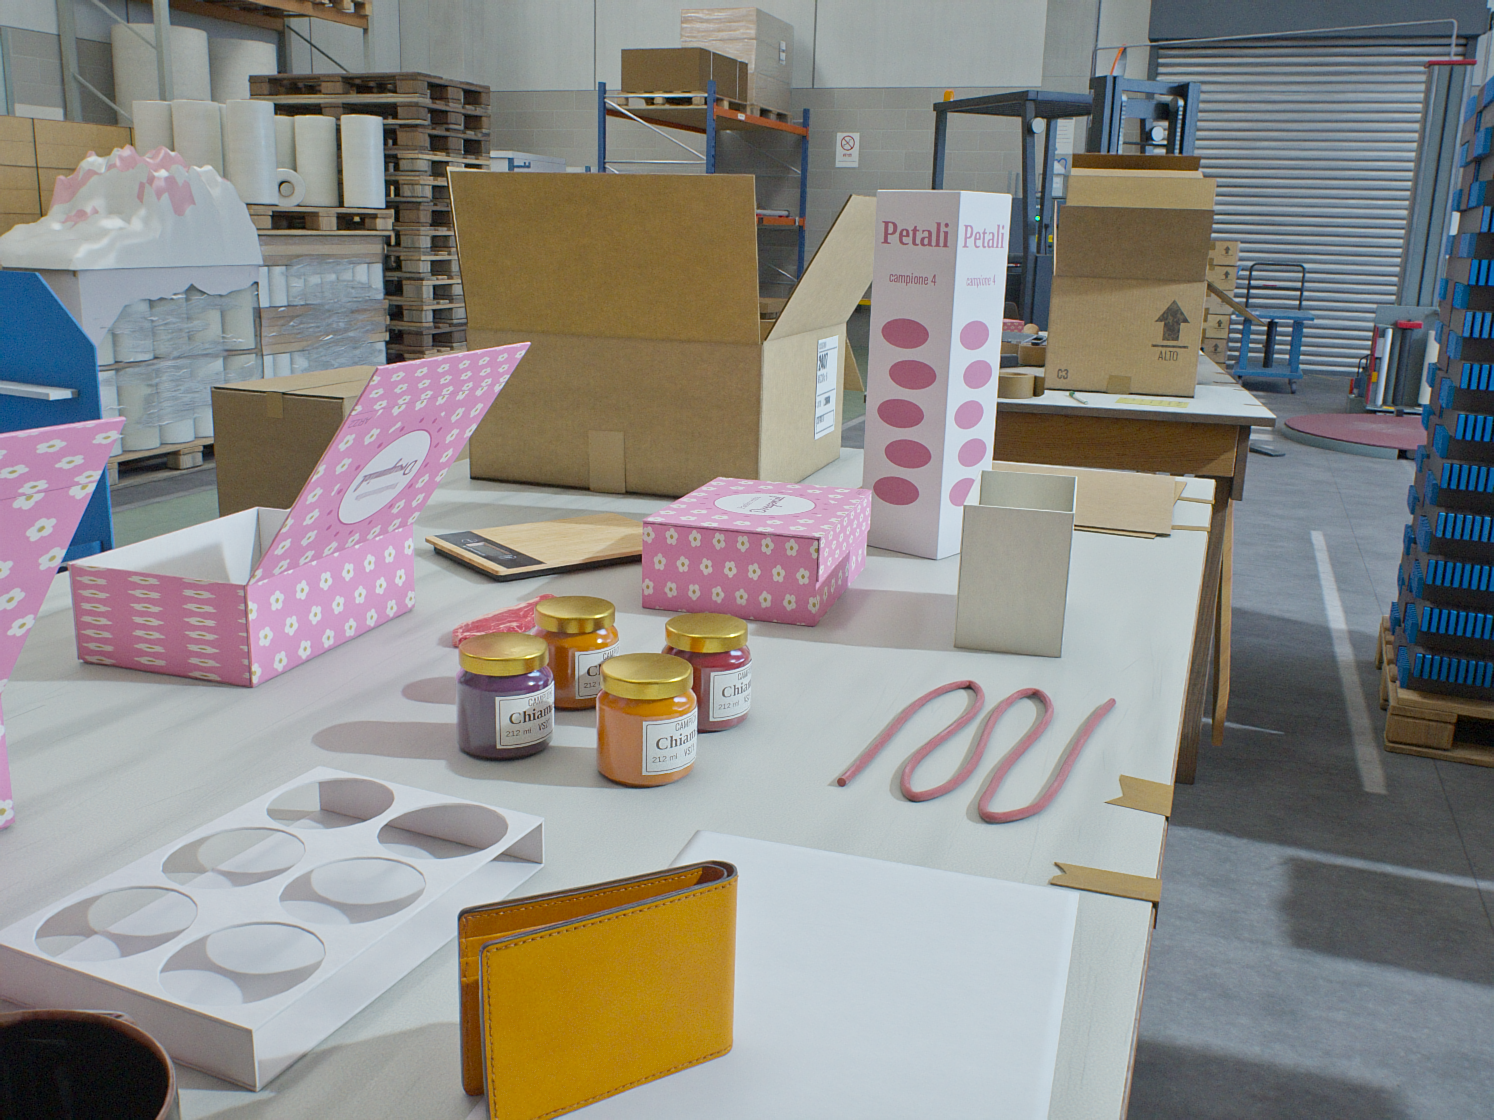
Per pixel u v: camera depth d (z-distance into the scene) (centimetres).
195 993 57.2
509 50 1470.3
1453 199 354.5
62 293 558.4
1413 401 939.4
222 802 76.3
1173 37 1206.0
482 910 49.6
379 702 92.8
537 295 162.3
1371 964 228.5
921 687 99.0
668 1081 52.6
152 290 593.1
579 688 91.6
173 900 64.9
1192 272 292.5
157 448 609.6
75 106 1096.3
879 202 134.3
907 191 132.0
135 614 96.3
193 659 95.6
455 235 165.8
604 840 73.1
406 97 757.2
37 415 240.0
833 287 169.2
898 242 133.6
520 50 1465.7
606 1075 51.1
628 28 1416.6
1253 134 1223.9
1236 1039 206.1
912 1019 57.2
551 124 1472.1
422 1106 50.7
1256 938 236.3
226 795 77.3
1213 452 281.8
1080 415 281.7
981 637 107.9
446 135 785.9
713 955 52.7
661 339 159.5
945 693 97.8
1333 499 643.7
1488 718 344.1
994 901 67.5
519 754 83.3
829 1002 58.3
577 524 142.1
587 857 71.0
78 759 81.6
